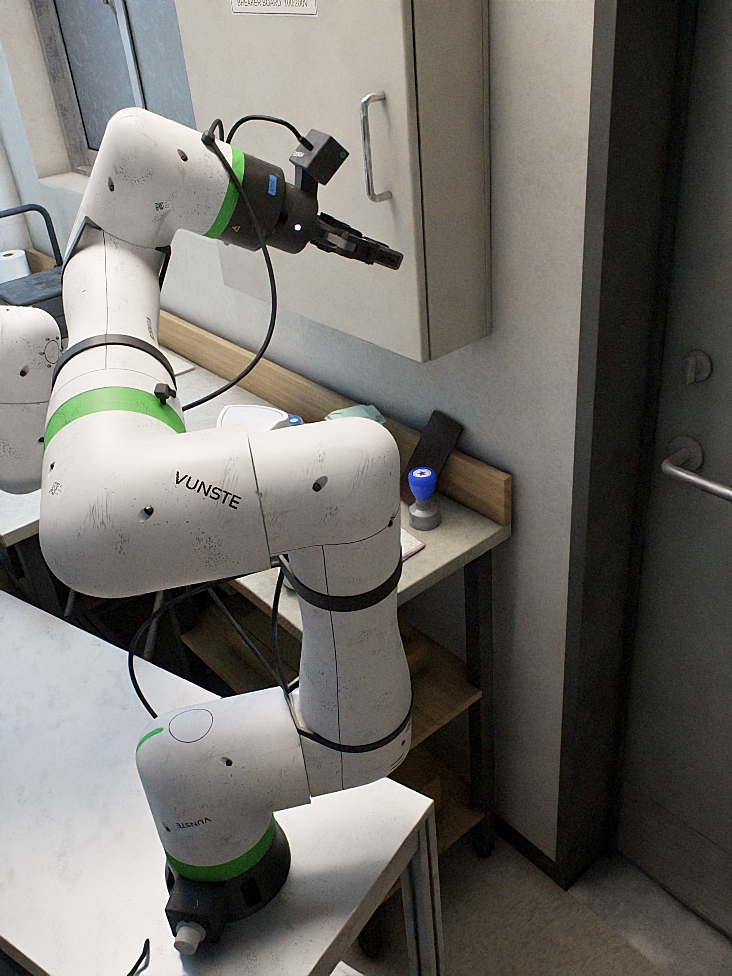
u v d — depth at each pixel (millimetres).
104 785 1251
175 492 687
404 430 1568
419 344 1251
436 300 1236
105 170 945
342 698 910
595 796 1747
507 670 1673
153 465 696
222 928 1035
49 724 1357
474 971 1708
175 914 1009
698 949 1705
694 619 1444
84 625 2240
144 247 990
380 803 1190
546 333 1256
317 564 769
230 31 1293
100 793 1240
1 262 2571
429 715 1595
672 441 1326
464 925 1786
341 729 941
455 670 1684
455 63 1107
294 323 1753
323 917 1060
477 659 1600
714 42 1051
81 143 2474
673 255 1206
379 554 772
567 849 1758
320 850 1137
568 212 1143
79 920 1081
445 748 1986
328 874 1107
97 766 1281
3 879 1137
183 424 814
